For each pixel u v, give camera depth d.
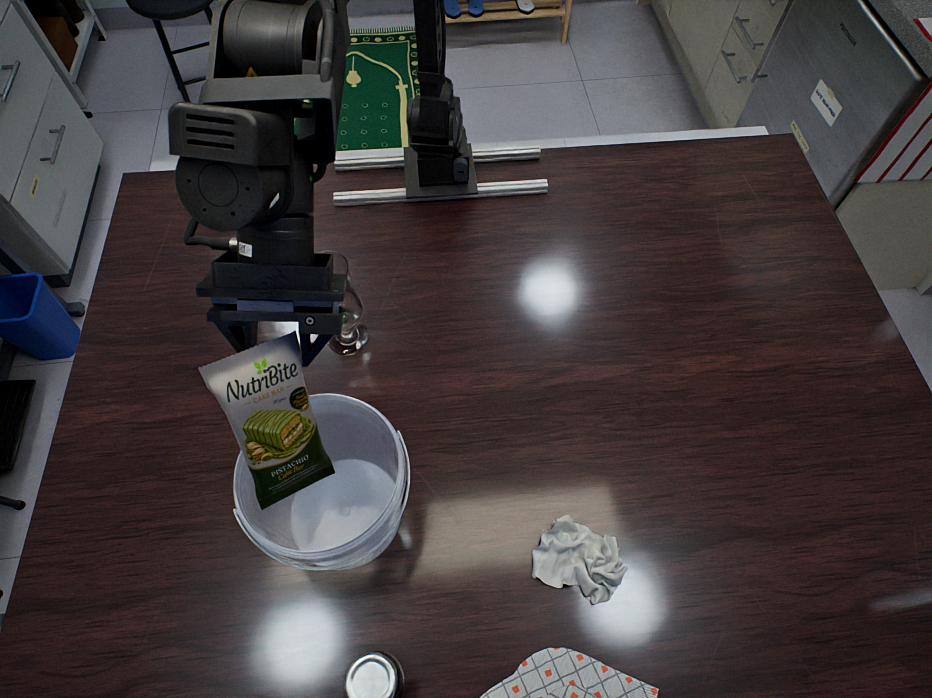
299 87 0.388
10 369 1.833
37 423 1.797
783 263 1.112
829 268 1.108
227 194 0.374
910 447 0.934
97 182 2.292
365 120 2.483
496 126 2.483
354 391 0.968
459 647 0.784
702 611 0.811
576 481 0.898
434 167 1.124
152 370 0.982
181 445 0.918
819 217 1.171
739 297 1.072
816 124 1.681
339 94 0.442
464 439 0.929
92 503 0.872
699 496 0.890
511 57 2.715
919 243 1.863
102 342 1.007
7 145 1.715
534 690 0.759
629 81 2.641
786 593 0.824
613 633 0.795
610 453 0.921
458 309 1.051
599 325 1.038
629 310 1.055
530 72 2.663
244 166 0.368
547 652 0.781
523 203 1.179
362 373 0.985
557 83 2.628
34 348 1.828
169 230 1.131
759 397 0.973
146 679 0.762
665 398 0.970
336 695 0.756
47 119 1.919
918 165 1.538
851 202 1.646
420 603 0.810
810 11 1.661
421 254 1.111
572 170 1.226
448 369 0.991
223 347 1.006
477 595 0.817
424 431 0.935
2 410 1.718
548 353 1.009
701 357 1.009
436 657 0.778
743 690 0.765
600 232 1.144
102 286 1.064
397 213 1.161
